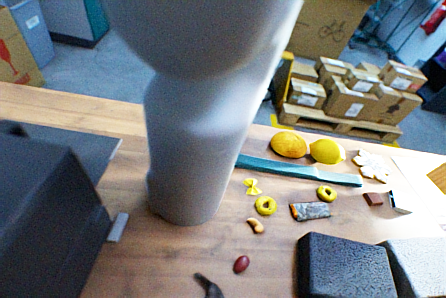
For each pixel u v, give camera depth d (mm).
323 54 3127
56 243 178
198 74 120
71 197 186
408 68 2019
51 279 181
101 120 406
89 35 1948
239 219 351
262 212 359
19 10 1433
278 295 295
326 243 316
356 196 445
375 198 440
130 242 291
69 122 386
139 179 351
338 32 2896
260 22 97
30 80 1510
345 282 288
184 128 169
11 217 133
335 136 2136
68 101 415
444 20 3346
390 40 4319
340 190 445
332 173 457
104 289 254
